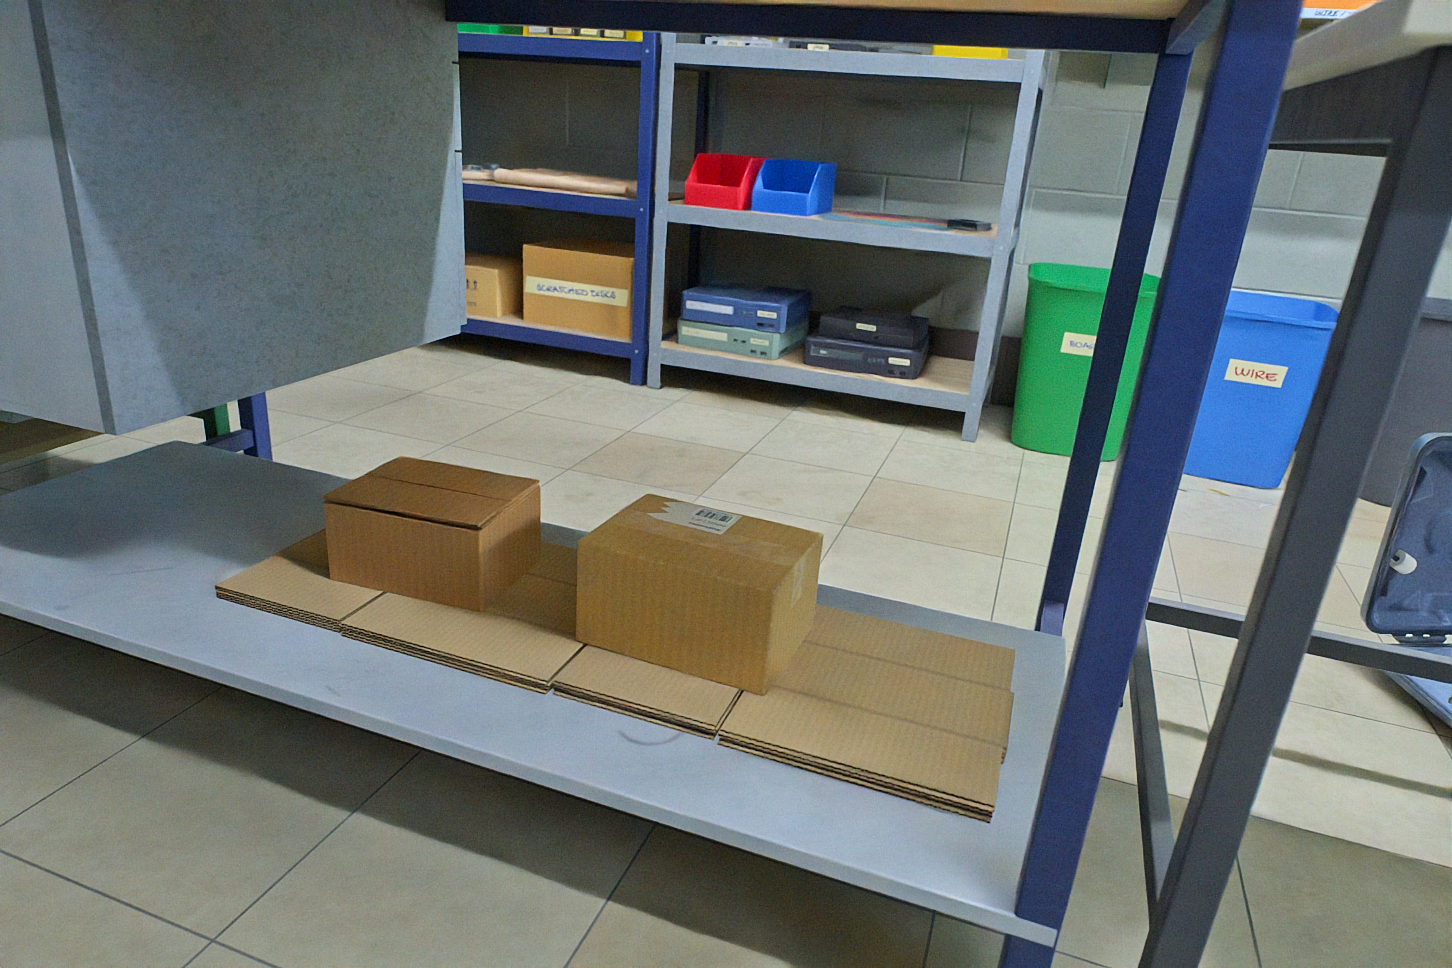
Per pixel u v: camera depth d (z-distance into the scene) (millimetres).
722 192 2386
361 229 1223
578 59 2788
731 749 887
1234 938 921
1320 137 697
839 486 2004
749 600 911
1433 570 1411
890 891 752
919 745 884
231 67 995
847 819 808
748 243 2805
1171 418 568
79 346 926
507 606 1074
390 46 1211
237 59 1000
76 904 863
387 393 2402
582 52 2382
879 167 2609
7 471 1774
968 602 1546
